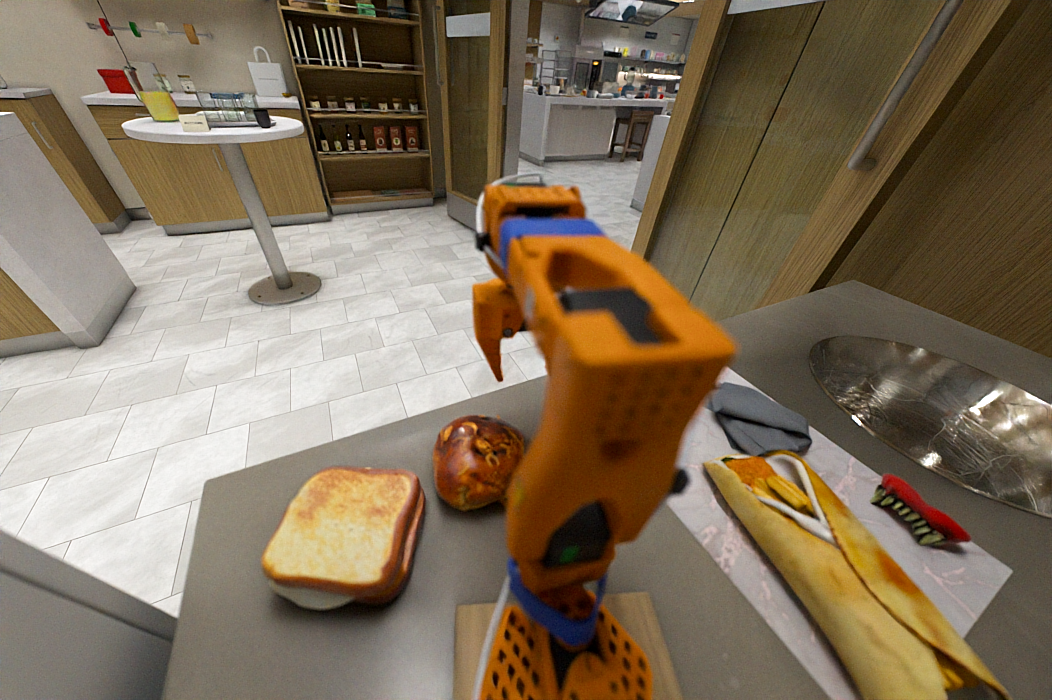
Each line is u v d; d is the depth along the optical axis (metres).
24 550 0.185
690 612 0.266
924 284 0.888
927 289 0.886
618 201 4.273
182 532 1.092
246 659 0.232
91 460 1.263
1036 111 0.697
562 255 0.168
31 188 1.576
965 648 0.214
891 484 0.339
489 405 0.418
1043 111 0.690
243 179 1.810
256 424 1.424
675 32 9.707
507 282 0.252
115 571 1.002
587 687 0.170
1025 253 0.746
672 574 0.286
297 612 0.253
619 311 0.120
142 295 2.108
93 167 2.643
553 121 5.548
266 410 1.483
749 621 0.263
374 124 3.314
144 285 2.197
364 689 0.224
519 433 0.340
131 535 1.078
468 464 0.301
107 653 0.213
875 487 0.359
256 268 2.449
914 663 0.211
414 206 3.659
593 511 0.181
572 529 0.173
